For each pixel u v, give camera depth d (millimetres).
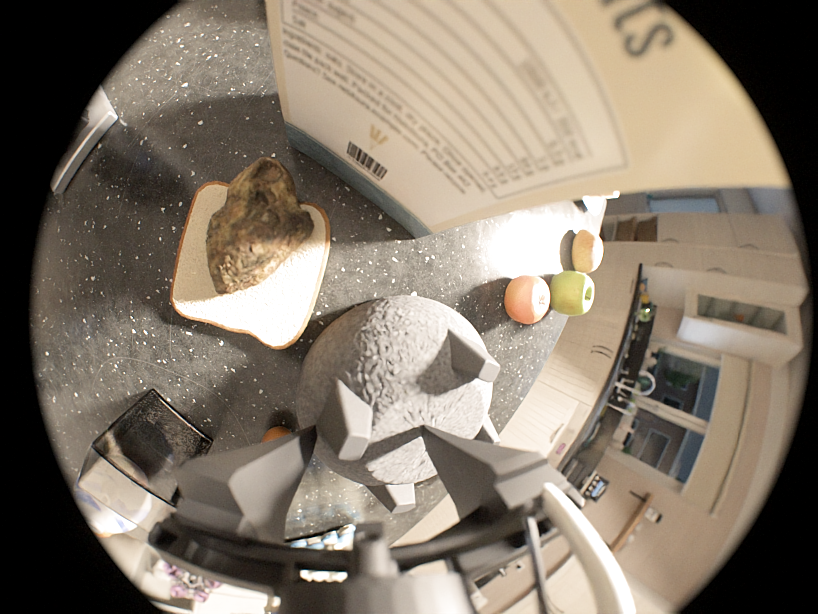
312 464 162
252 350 124
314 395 114
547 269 280
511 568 878
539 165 50
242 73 62
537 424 1277
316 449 117
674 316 1125
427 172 84
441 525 1158
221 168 84
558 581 496
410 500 122
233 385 118
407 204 123
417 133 62
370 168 100
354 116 64
